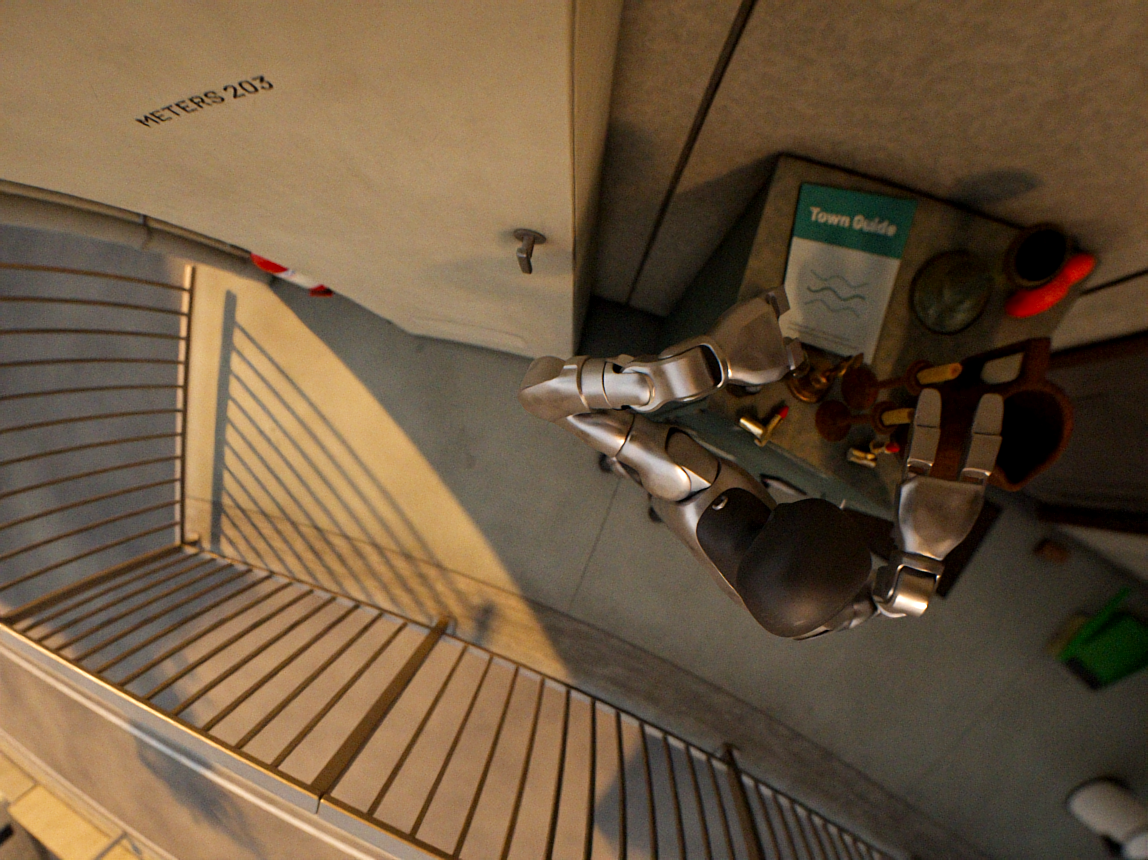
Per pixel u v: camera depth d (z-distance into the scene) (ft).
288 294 4.425
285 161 0.871
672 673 4.688
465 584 5.578
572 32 0.270
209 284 4.705
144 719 3.930
